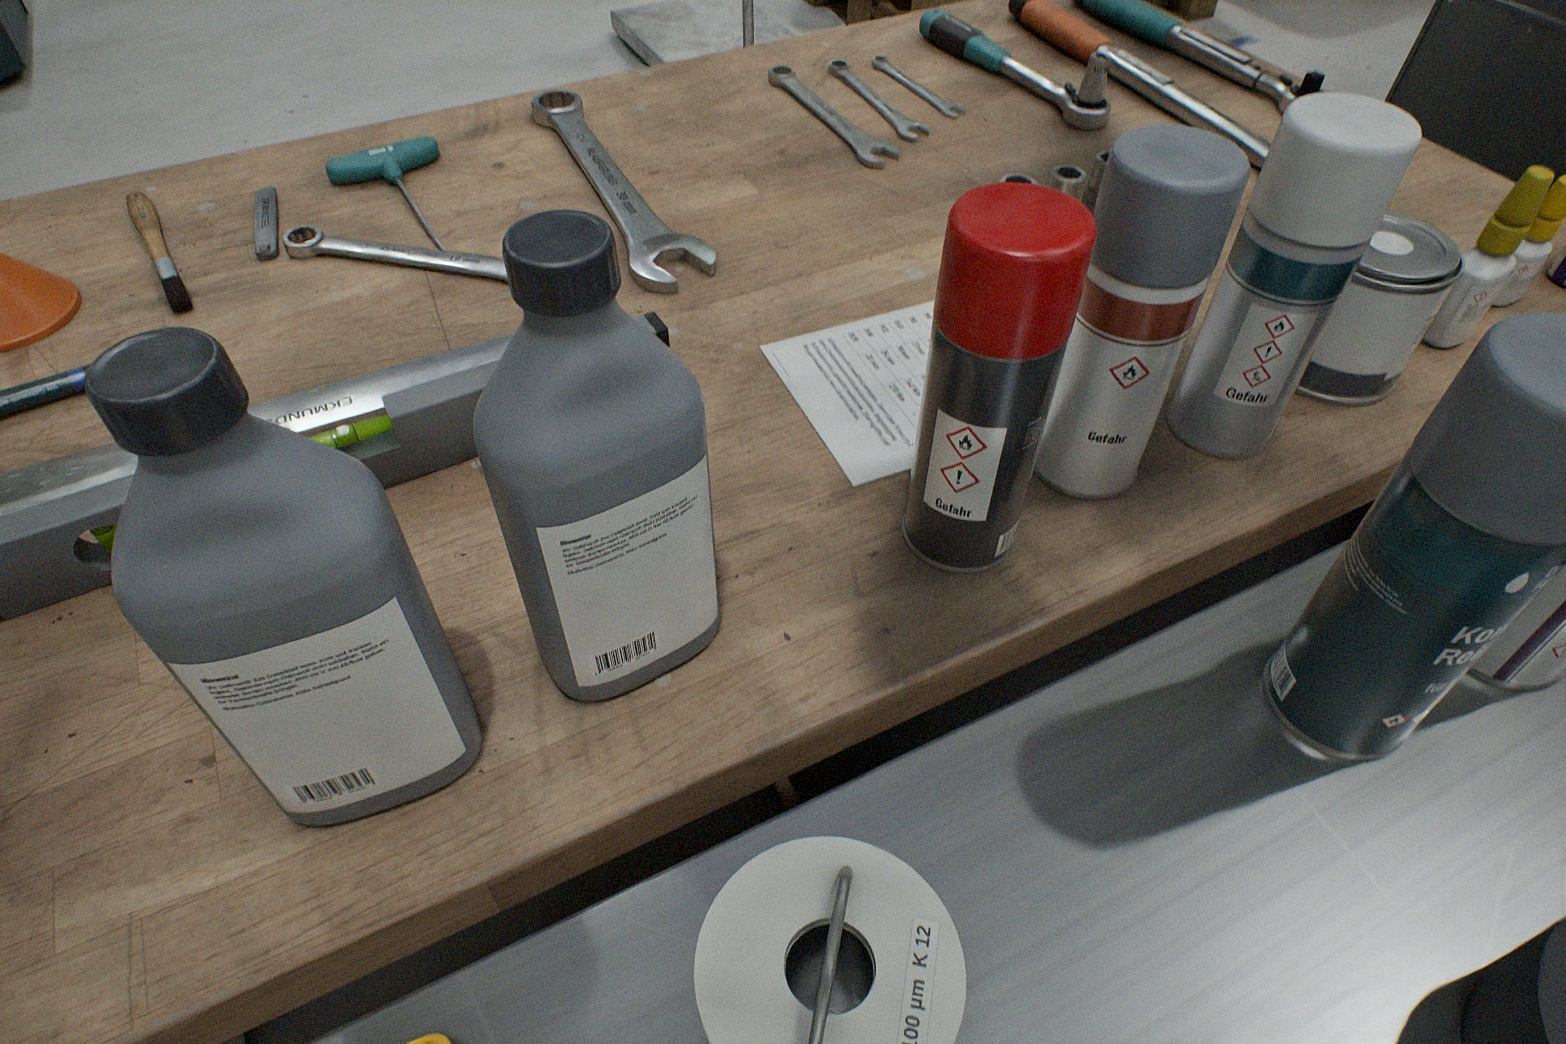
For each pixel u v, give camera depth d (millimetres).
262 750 387
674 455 396
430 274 740
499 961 383
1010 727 454
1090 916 395
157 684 493
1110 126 905
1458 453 335
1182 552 553
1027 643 528
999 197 426
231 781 457
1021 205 421
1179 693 467
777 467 599
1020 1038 365
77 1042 382
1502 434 319
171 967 400
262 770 398
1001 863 410
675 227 785
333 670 367
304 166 852
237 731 376
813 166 853
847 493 584
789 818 423
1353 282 585
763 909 307
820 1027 277
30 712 482
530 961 383
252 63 3091
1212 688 469
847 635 514
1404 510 363
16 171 2623
